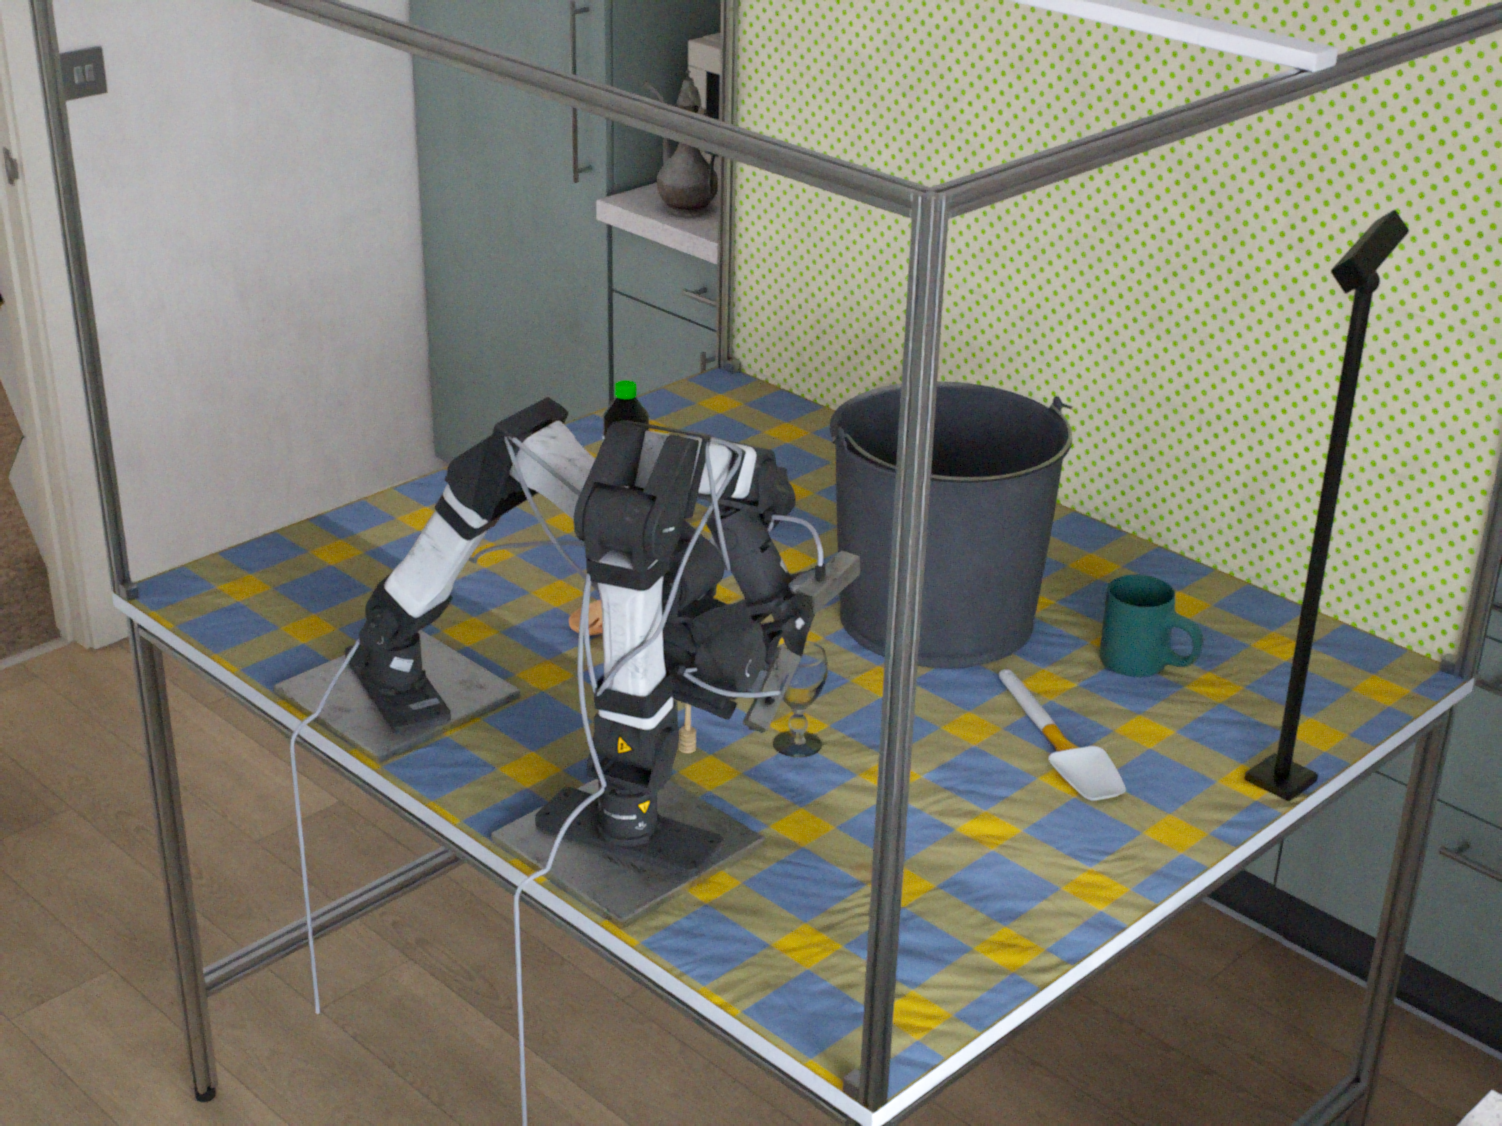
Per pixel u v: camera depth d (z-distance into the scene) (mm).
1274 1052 3277
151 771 2864
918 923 2164
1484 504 2528
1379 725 2512
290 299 4328
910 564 1649
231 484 4386
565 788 2326
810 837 2292
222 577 2776
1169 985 3413
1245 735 2487
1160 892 2218
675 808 2314
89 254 3961
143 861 3651
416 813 2348
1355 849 3259
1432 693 2578
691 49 3961
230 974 3077
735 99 3208
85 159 3886
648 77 3985
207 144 4060
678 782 2379
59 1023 3282
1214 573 2837
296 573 2789
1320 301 2598
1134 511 2918
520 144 4152
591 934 2166
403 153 4403
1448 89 2388
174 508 4305
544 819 2274
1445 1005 3316
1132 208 2753
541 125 4086
